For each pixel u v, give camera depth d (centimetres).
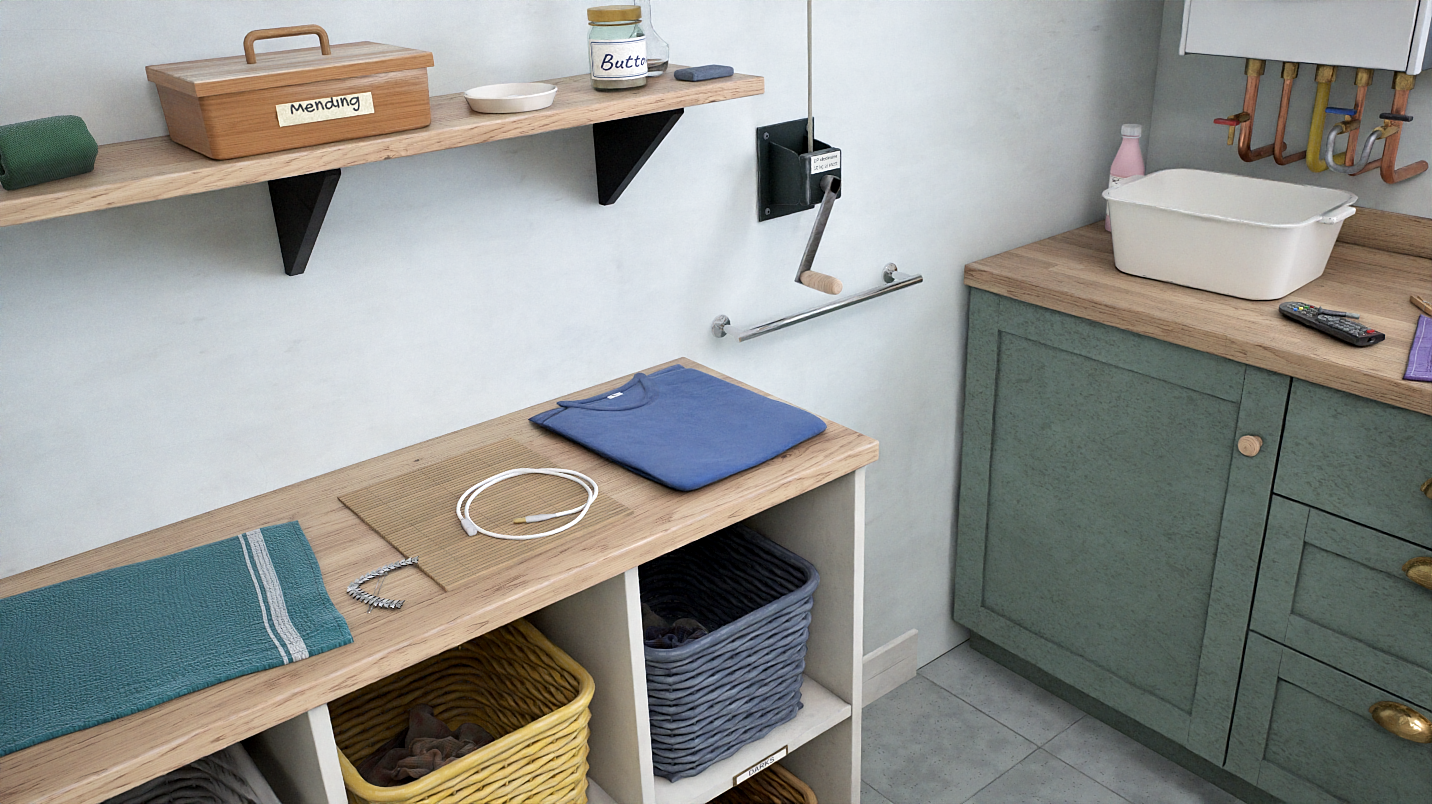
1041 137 228.7
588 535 135.9
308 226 131.5
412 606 123.7
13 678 114.1
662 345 183.6
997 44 212.5
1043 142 229.6
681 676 151.2
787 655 163.4
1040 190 233.6
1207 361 189.9
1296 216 212.2
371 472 152.9
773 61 180.8
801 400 207.6
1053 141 231.5
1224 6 201.7
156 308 134.3
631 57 143.4
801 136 188.1
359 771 159.4
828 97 190.2
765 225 189.8
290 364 146.4
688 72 150.2
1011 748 232.6
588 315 172.9
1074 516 221.6
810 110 180.2
